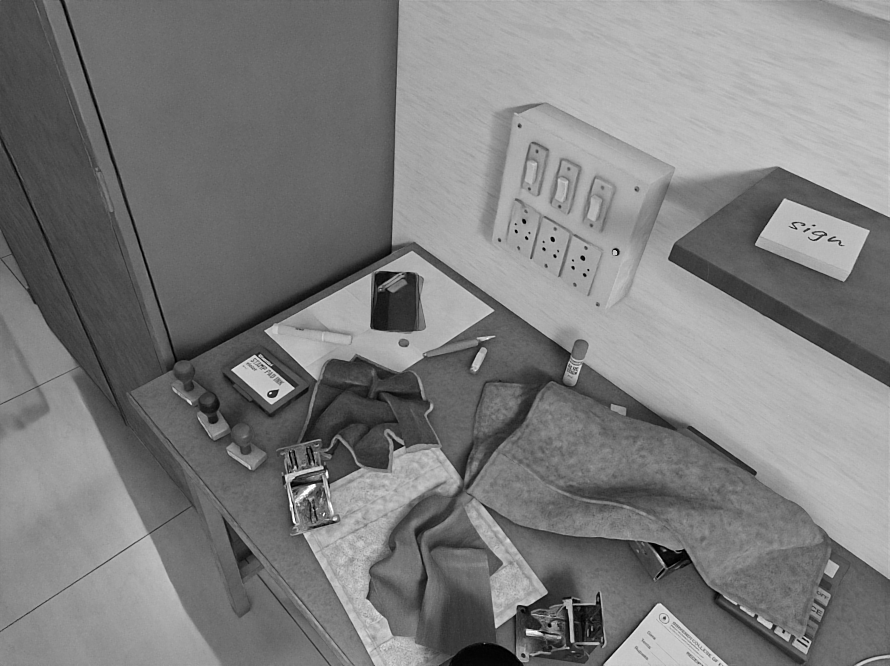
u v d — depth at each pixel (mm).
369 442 903
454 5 907
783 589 793
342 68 968
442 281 1157
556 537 839
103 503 1652
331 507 819
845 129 638
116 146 797
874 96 610
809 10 614
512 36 862
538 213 885
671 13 704
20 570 1527
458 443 926
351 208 1149
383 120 1085
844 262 573
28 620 1455
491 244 1083
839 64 617
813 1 609
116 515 1633
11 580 1511
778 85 662
